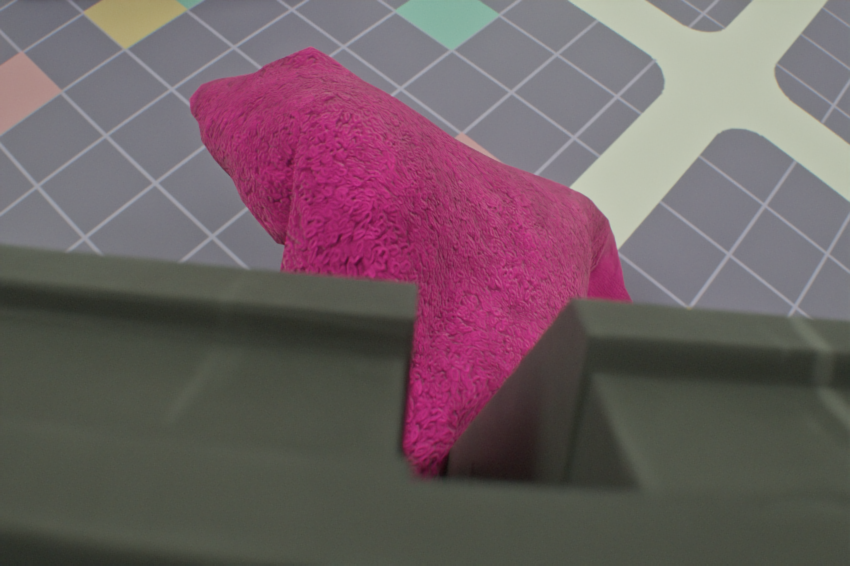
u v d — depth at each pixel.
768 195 0.288
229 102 0.147
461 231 0.137
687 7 0.337
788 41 0.336
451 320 0.127
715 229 0.277
